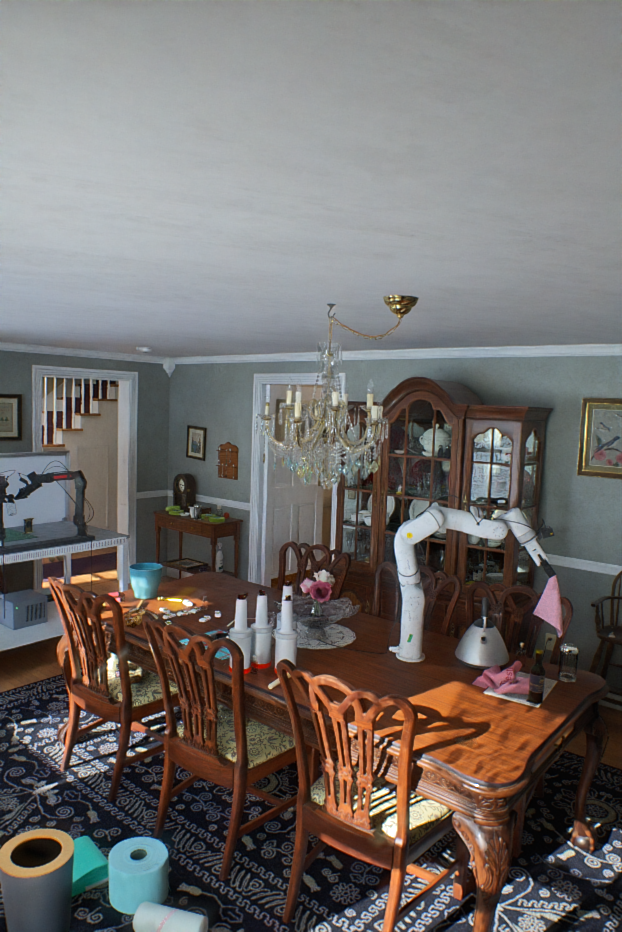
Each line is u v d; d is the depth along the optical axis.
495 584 3.267
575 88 0.875
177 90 0.930
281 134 1.077
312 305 2.932
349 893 2.443
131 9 0.730
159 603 3.480
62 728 3.449
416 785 2.072
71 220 1.639
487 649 2.703
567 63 0.811
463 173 1.224
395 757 2.125
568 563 4.258
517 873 2.571
